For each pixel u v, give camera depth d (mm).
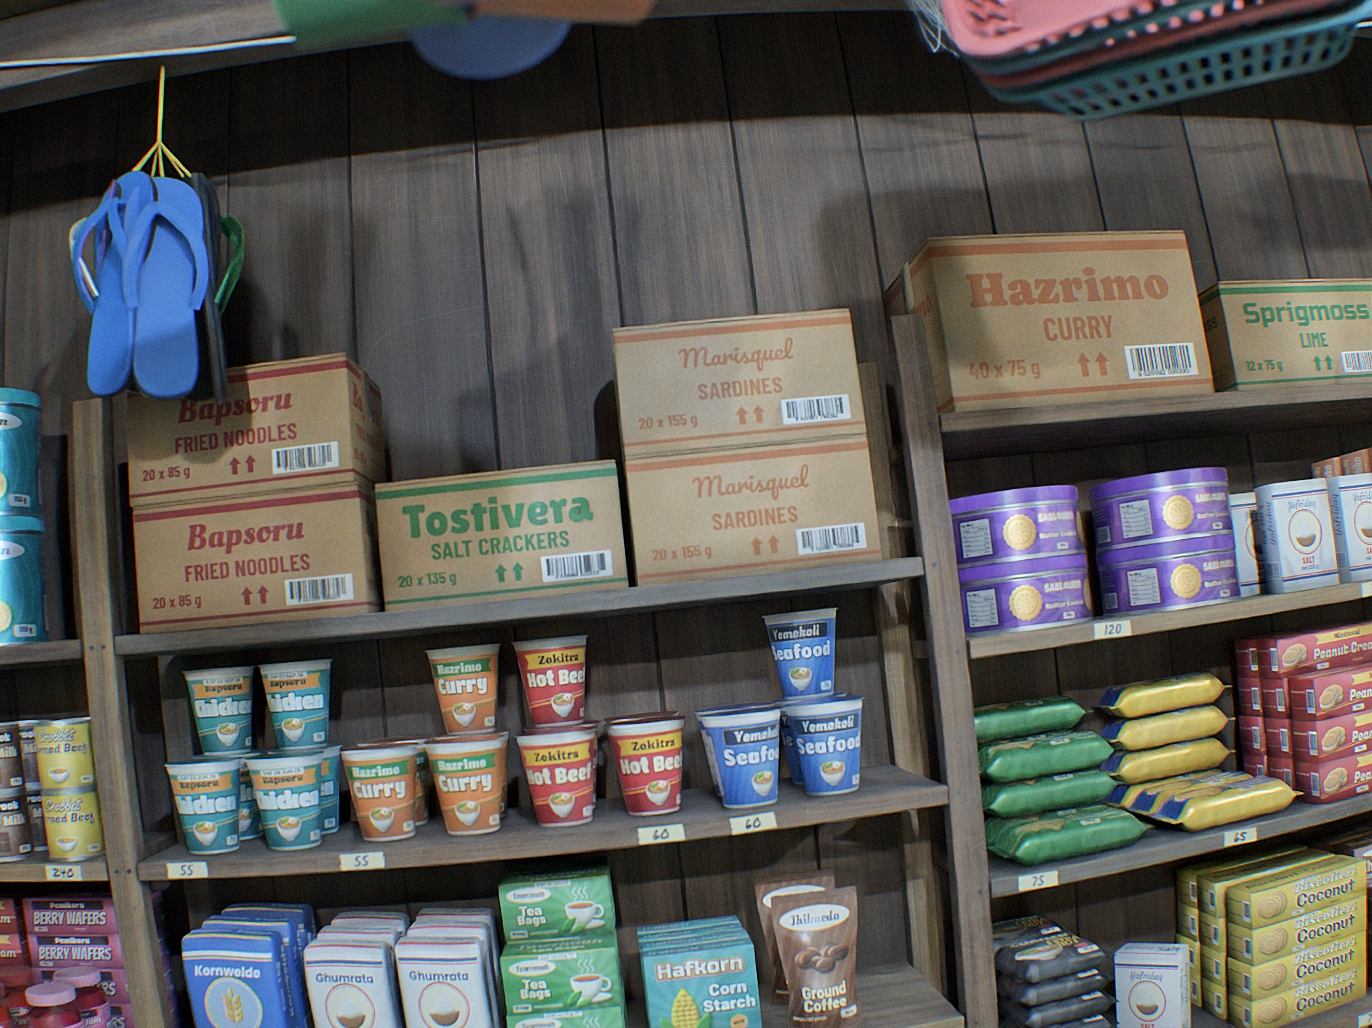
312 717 1371
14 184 1553
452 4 570
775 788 1310
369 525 1325
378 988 1234
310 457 1282
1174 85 812
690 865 1514
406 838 1291
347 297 1566
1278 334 1387
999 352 1352
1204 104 1695
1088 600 1400
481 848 1227
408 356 1564
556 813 1291
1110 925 1542
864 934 1519
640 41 1636
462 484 1325
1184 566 1349
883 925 1522
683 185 1615
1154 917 1547
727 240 1610
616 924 1499
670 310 1593
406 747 1297
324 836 1346
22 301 1535
